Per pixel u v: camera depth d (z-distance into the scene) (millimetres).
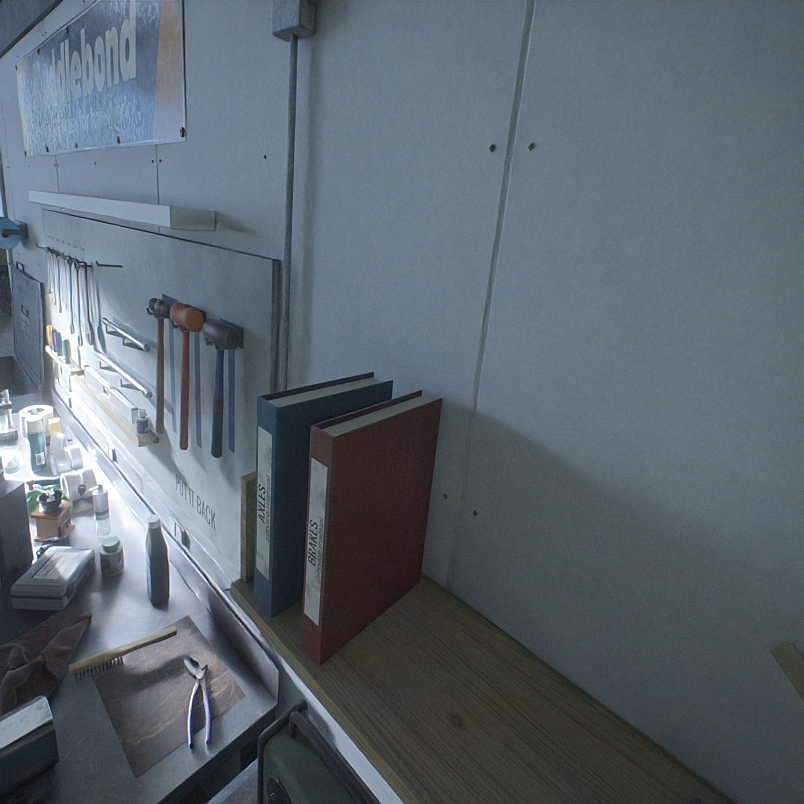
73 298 2233
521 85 615
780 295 459
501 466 709
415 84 727
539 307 634
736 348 489
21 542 1550
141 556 1699
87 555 1563
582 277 589
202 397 1366
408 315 800
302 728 851
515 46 610
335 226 900
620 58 528
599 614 631
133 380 1672
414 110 735
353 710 597
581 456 620
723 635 532
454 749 565
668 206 515
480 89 652
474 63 654
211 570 1449
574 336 606
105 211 1453
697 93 484
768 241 460
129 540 1773
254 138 1051
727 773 548
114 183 1710
